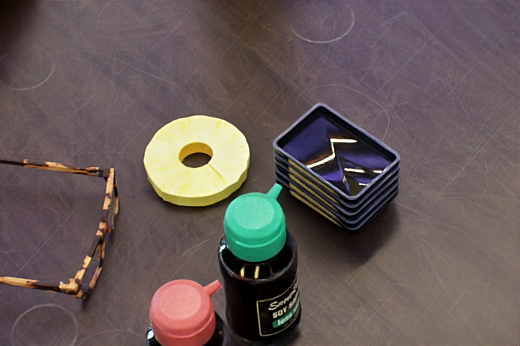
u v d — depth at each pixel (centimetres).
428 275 128.9
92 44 147.7
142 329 127.2
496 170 135.4
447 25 146.5
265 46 146.2
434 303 127.2
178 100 142.6
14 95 144.2
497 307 126.6
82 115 142.1
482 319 125.9
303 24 147.7
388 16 147.7
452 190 134.3
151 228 133.6
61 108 142.8
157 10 150.0
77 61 146.4
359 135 131.4
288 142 131.9
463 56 144.0
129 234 133.4
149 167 135.9
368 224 132.6
